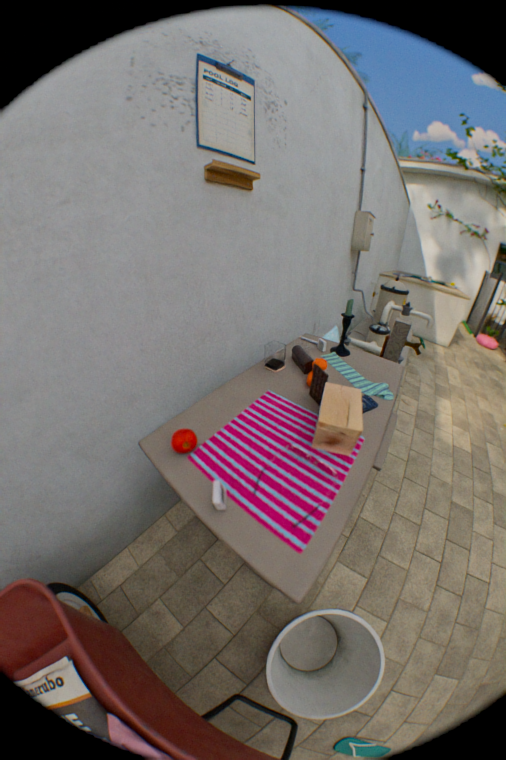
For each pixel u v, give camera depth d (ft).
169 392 2.001
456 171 6.054
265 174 1.652
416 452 3.443
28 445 1.001
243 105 0.989
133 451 1.869
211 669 1.142
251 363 2.977
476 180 5.798
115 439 1.654
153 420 1.957
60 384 1.118
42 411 1.051
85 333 1.156
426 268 11.310
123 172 0.822
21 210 0.497
